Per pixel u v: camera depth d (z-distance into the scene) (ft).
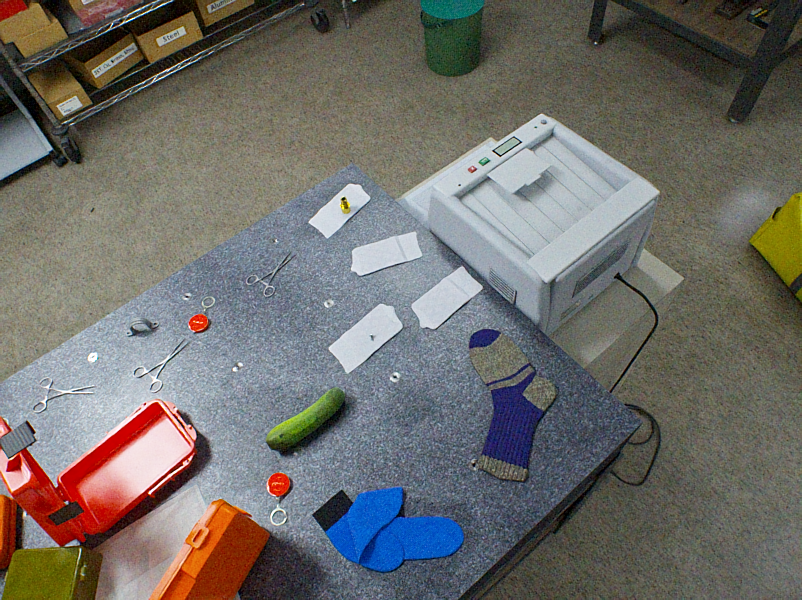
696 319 6.986
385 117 9.341
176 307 4.112
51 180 9.118
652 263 4.531
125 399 3.747
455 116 9.238
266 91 9.924
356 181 4.653
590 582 5.535
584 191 4.042
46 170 9.256
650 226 4.063
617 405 3.498
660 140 8.650
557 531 5.603
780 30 7.364
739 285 7.200
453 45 9.248
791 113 8.786
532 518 3.183
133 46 9.374
